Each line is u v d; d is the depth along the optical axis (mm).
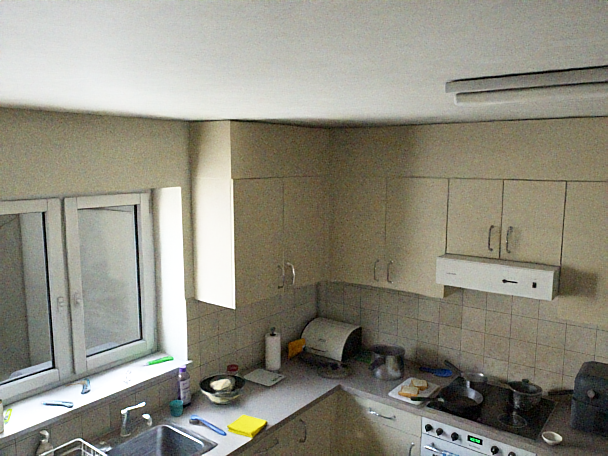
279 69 1186
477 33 847
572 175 2485
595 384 2495
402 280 3104
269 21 775
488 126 2703
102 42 916
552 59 1064
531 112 2239
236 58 1058
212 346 3091
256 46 946
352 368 3361
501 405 2846
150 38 885
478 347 3199
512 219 2671
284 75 1270
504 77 1256
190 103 1903
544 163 2556
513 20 768
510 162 2655
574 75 1163
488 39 889
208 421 2677
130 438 2508
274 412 2773
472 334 3213
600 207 2419
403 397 2927
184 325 2917
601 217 2421
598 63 1107
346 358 3503
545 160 2552
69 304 2619
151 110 2175
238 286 2750
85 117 2336
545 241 2584
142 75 1273
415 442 2887
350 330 3574
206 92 1592
